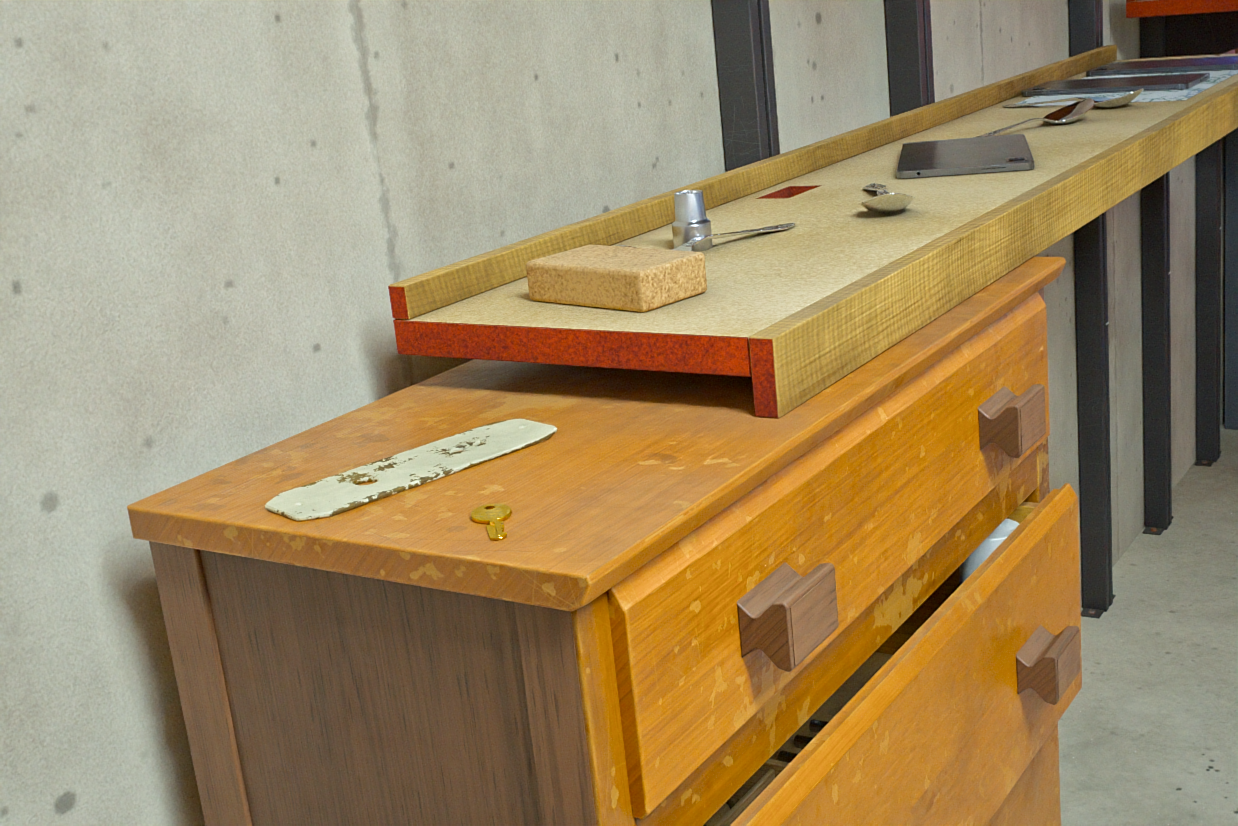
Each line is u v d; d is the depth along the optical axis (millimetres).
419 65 1117
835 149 1566
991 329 1151
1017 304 1174
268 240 1004
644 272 974
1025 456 1221
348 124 1060
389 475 858
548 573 705
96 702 912
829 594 852
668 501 778
